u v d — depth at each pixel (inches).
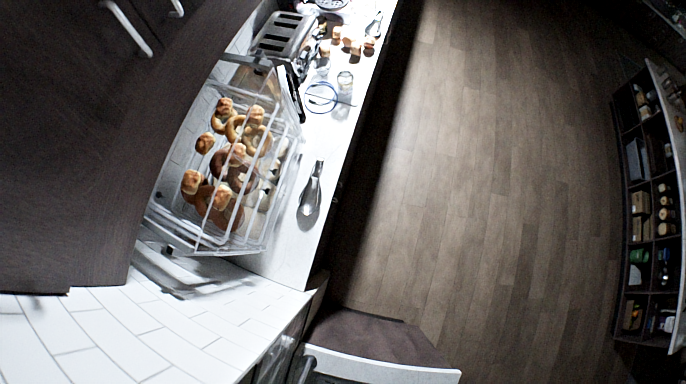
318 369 28.40
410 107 87.37
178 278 18.80
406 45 99.28
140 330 8.08
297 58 44.09
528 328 56.60
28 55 3.85
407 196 74.77
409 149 81.02
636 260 56.11
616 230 69.52
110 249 10.42
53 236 5.62
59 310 4.28
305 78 49.88
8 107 3.23
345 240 68.59
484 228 71.19
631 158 75.65
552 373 47.55
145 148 13.64
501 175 78.59
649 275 55.15
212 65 19.25
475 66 97.16
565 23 119.40
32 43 3.91
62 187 6.54
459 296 62.39
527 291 62.19
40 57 4.52
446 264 66.54
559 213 73.17
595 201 74.95
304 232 38.00
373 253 67.41
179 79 15.75
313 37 48.66
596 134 87.83
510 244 68.99
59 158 6.36
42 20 4.09
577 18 124.55
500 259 67.02
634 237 62.20
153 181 14.82
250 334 14.97
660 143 64.97
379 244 68.56
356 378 28.04
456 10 111.62
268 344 14.49
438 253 67.90
